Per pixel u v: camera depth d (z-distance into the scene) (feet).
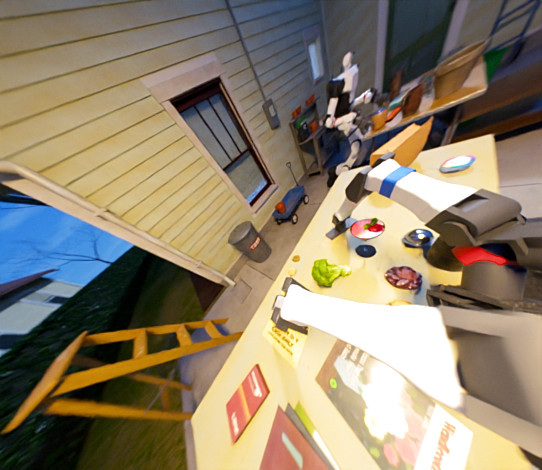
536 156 3.379
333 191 3.330
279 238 7.379
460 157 1.916
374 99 4.856
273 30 6.068
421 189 0.809
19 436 4.873
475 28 6.266
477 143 2.020
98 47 3.100
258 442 1.279
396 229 1.861
